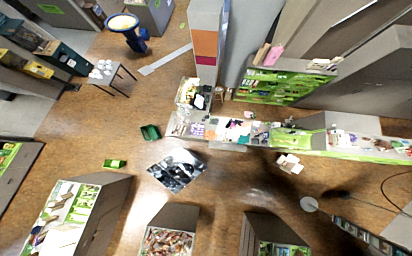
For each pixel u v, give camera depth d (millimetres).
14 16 2532
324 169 3003
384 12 1492
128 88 3618
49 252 1726
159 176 1805
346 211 2753
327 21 1618
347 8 1460
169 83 3673
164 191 2851
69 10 3641
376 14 1520
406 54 1503
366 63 1741
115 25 3209
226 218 2705
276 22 1789
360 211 2754
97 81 2813
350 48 1984
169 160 2180
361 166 3027
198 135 2163
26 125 3285
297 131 1894
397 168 3017
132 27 3090
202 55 2317
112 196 2366
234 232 2633
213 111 3423
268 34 1979
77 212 2017
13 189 2733
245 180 2925
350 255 2530
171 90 3606
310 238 2609
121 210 2739
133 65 3852
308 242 2589
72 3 3434
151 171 1824
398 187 2897
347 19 1608
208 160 3051
